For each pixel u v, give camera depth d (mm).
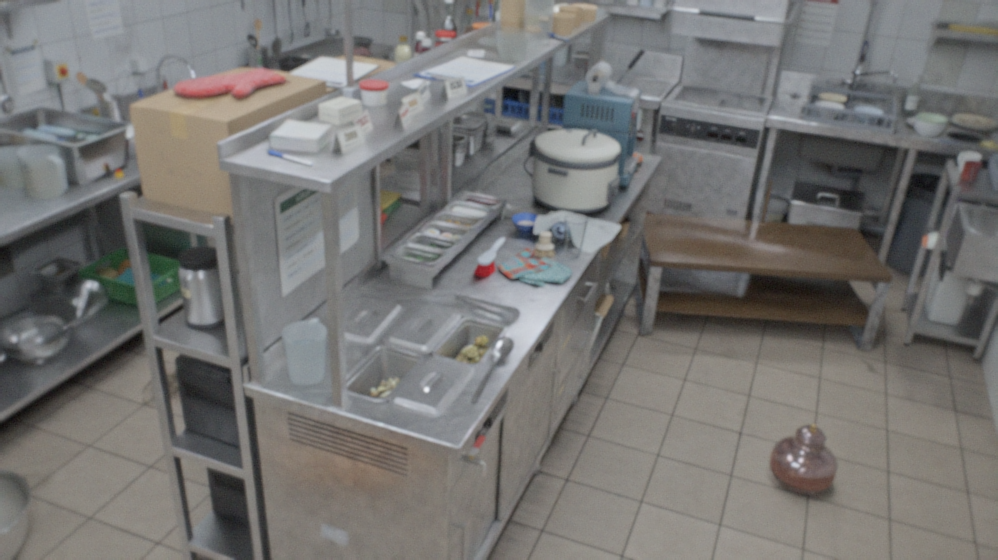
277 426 2381
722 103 5510
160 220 2191
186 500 2712
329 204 1969
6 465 3281
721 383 4054
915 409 3952
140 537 2993
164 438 2575
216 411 2565
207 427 2614
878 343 4470
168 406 2527
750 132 5080
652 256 4238
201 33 4876
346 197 2571
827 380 4129
